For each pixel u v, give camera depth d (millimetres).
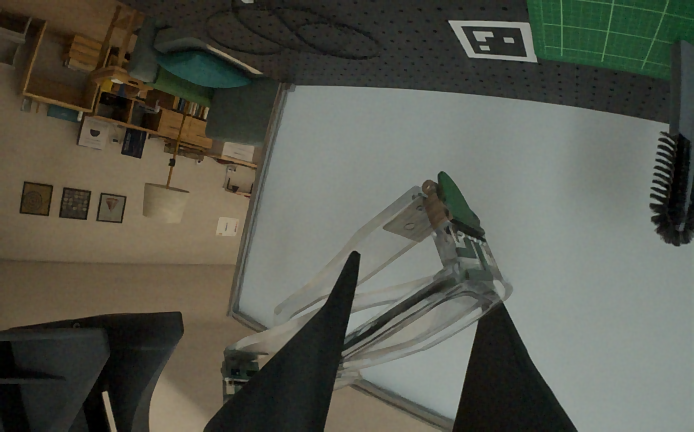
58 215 3530
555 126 547
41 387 134
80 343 132
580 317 501
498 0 332
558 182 539
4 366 132
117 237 4230
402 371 647
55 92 3162
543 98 544
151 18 1834
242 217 5985
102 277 3682
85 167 3701
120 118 3695
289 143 843
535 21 342
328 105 794
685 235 271
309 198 796
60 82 3209
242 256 862
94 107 3262
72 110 3303
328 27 504
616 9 267
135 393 190
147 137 3857
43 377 131
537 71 461
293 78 801
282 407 67
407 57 548
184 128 4202
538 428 81
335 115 782
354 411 2535
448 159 642
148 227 4588
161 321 186
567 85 468
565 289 518
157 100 2350
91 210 3870
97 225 3971
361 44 540
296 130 836
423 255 650
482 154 610
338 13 454
